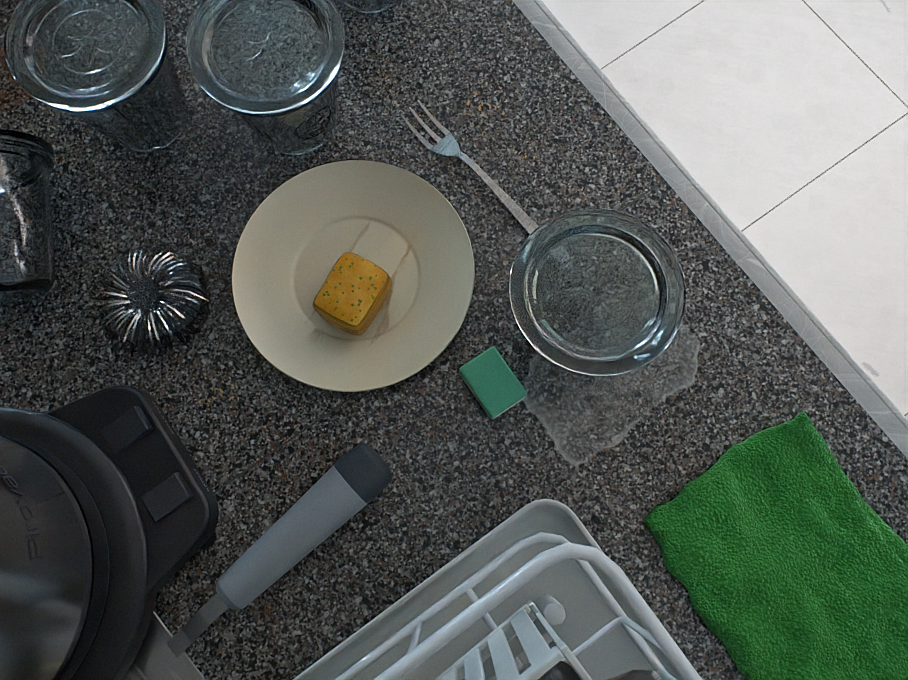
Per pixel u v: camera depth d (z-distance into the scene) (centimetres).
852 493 40.6
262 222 44.3
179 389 43.4
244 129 47.5
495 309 44.3
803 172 142.9
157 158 47.1
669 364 43.3
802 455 41.0
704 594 39.5
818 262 138.4
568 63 48.2
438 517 41.4
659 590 40.3
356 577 40.7
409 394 43.1
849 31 150.0
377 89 48.0
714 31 150.7
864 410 42.4
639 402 42.7
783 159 143.6
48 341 44.3
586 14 152.2
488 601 27.9
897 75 147.4
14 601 30.2
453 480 41.9
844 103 146.2
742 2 152.2
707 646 39.5
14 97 48.3
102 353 44.1
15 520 31.5
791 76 147.9
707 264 44.7
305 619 40.2
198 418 43.0
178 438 41.9
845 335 135.0
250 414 43.0
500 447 42.3
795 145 144.3
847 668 38.5
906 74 147.4
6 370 43.9
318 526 39.2
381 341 43.1
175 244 45.7
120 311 41.8
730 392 42.8
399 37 48.9
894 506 41.1
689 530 40.1
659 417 42.5
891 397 132.1
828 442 42.0
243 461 42.4
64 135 47.6
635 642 36.1
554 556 28.2
